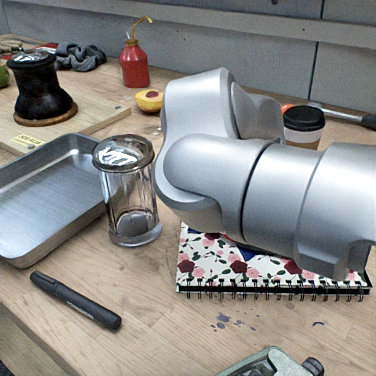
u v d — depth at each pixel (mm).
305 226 168
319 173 170
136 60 949
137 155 433
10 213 574
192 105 224
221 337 390
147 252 495
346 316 404
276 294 431
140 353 380
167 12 1000
